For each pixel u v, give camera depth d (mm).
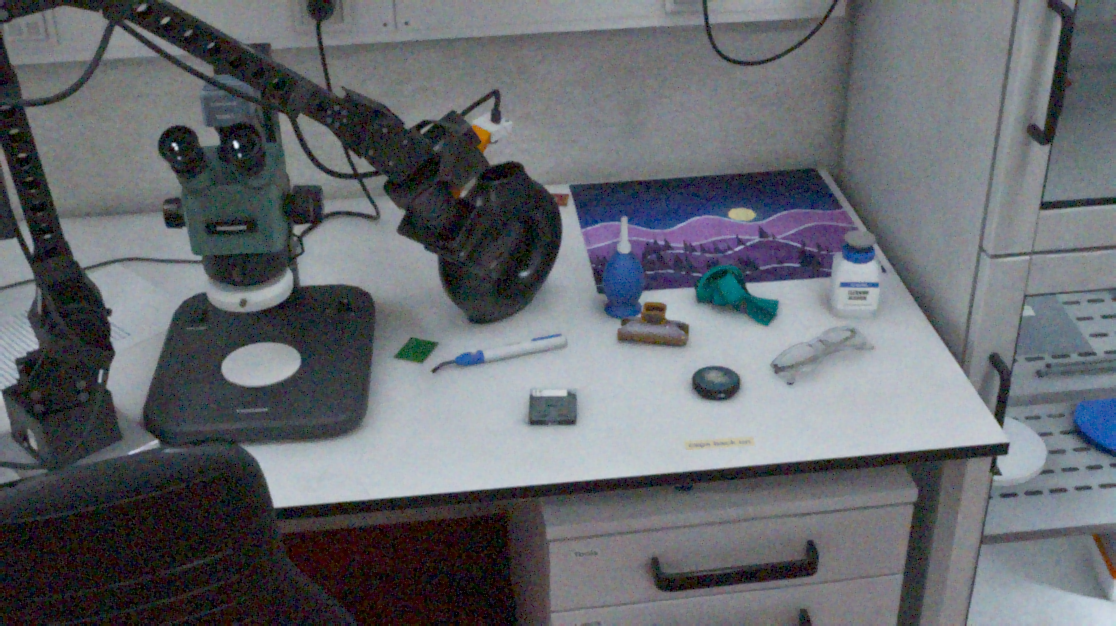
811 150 2220
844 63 2151
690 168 2211
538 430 1627
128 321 1852
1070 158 1874
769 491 1682
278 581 1309
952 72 1748
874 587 1755
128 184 2108
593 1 1974
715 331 1807
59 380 1510
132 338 1815
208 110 1532
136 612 1231
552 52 2085
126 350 1791
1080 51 2155
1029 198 1651
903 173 1951
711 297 1857
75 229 2085
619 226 2061
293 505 1515
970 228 1730
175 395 1644
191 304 1825
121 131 2065
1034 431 2209
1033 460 2125
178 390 1653
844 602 1761
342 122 1544
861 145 2123
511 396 1688
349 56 2049
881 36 1996
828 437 1605
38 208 1468
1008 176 1632
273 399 1633
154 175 2106
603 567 1675
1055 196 1777
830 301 1855
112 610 1218
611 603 1706
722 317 1837
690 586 1658
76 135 2059
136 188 2113
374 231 2063
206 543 1215
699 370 1700
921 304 1920
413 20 1957
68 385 1518
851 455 1575
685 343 1765
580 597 1694
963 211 1748
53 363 1498
